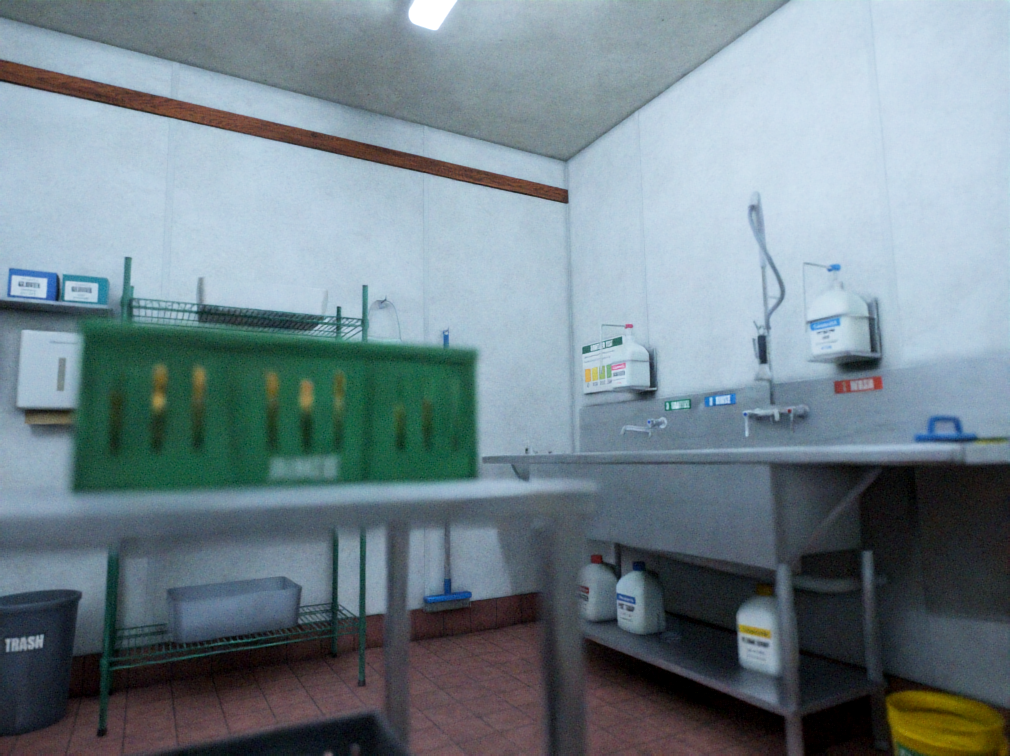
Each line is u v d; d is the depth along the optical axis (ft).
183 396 2.751
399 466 3.189
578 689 2.620
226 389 2.838
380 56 9.427
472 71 9.831
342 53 9.343
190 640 7.522
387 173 10.948
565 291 12.520
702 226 9.590
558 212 12.658
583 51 9.391
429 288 11.089
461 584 10.753
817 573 7.714
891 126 7.168
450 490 2.406
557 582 2.631
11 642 6.943
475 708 7.429
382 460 3.149
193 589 8.476
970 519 6.313
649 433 9.754
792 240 8.221
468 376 3.435
